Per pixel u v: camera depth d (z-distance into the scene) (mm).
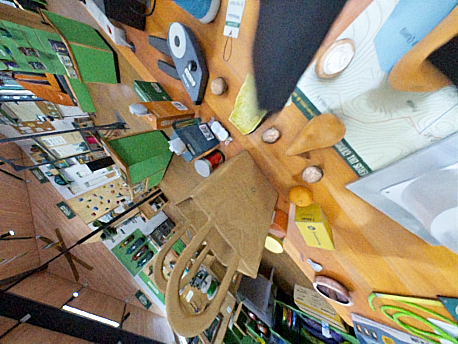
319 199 320
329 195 300
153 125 335
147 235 5132
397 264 288
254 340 2372
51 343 1954
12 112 3489
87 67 1792
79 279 3703
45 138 2216
